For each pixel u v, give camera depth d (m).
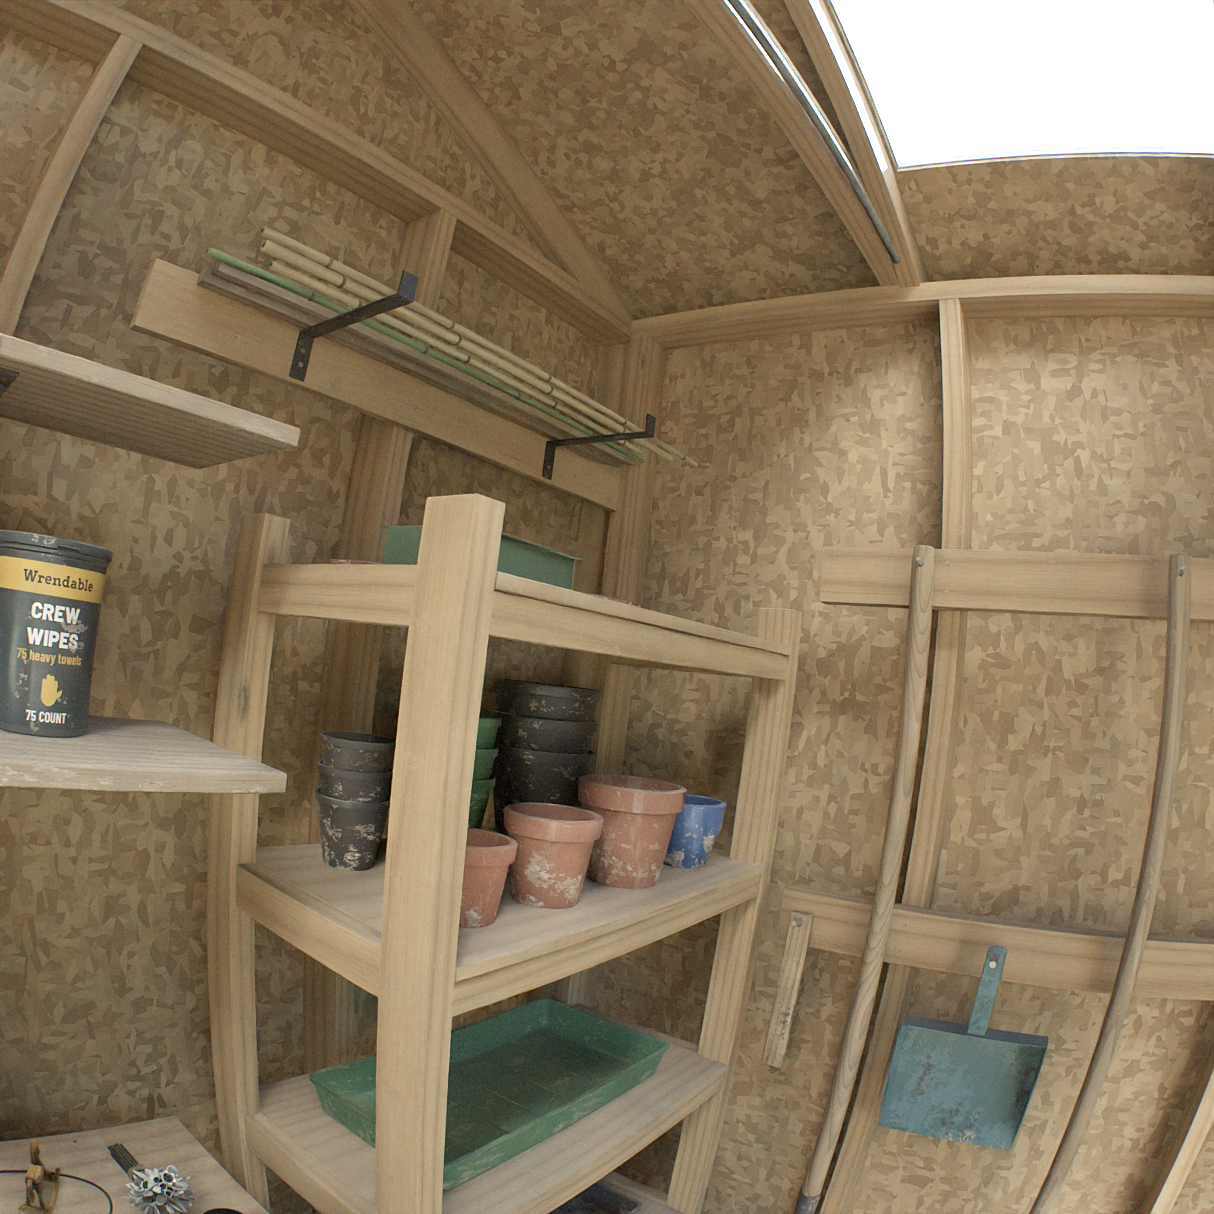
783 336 1.459
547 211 1.406
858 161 1.036
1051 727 1.085
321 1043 1.023
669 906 0.955
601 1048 1.194
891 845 1.038
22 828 0.716
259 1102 0.815
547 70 1.138
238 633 0.853
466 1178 0.754
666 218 1.384
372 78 1.062
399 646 1.228
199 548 0.930
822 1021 1.218
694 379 1.567
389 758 0.932
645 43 1.037
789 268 1.394
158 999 0.852
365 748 0.897
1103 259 1.058
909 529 1.272
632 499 1.527
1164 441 1.013
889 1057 1.067
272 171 0.946
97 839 0.803
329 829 0.893
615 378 1.605
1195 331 0.979
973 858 1.126
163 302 0.750
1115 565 0.951
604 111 1.193
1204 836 0.897
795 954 1.106
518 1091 1.016
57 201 0.625
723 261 1.437
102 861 0.806
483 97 1.225
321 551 1.096
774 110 0.844
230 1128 0.796
